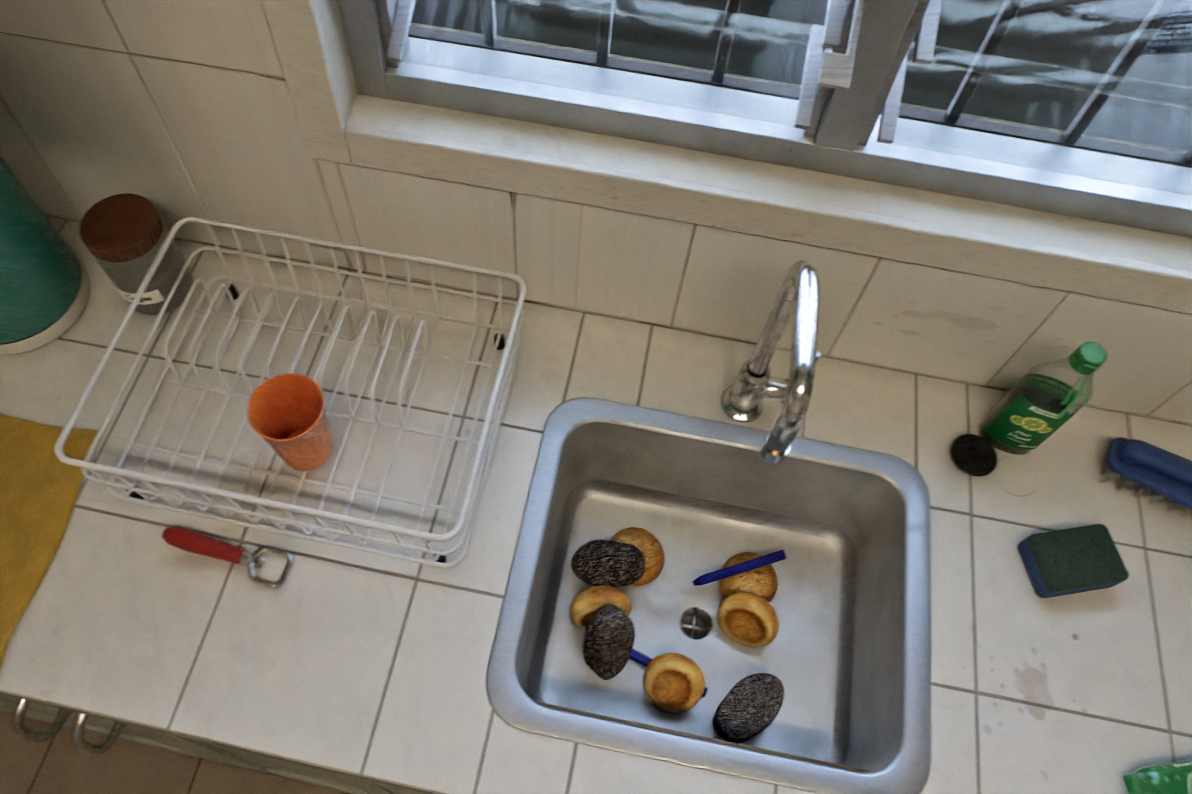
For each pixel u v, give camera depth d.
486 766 0.824
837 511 1.089
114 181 1.041
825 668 1.044
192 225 1.090
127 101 0.914
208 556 0.901
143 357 1.031
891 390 1.042
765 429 1.011
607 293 1.042
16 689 0.843
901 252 0.866
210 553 0.897
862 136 0.834
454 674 0.865
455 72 0.875
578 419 1.007
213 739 0.828
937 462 0.997
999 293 0.904
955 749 0.844
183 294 1.061
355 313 1.071
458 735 0.837
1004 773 0.835
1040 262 0.839
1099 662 0.890
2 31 0.860
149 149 0.976
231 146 0.944
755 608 1.018
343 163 0.918
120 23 0.821
